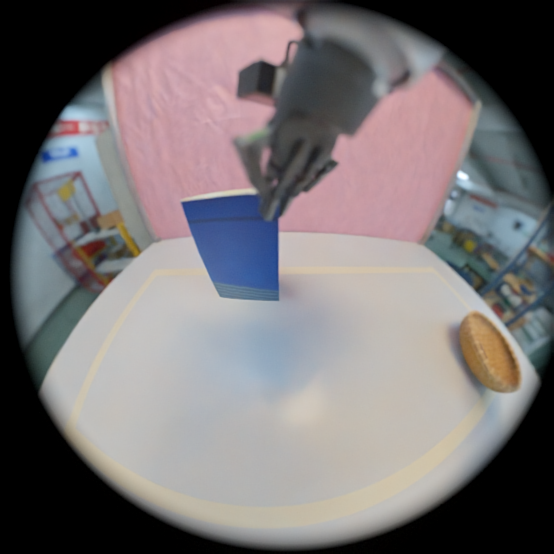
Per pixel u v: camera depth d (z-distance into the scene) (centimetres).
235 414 13.9
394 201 52.0
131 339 18.9
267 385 17.9
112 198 157.7
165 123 23.3
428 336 22.7
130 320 22.2
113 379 11.4
